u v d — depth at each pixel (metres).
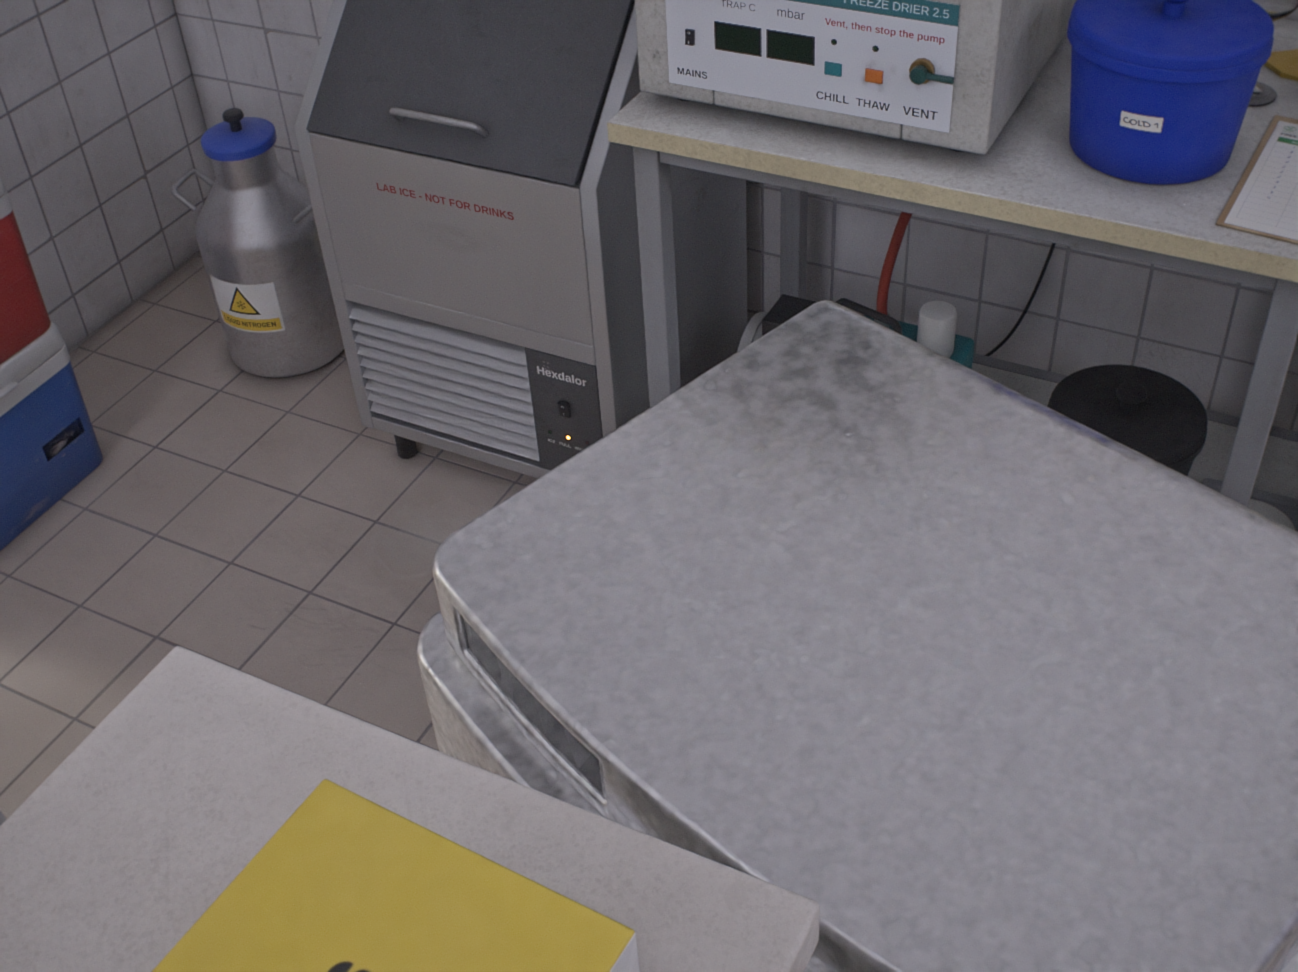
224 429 2.992
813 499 1.276
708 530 1.253
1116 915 0.947
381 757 0.604
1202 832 0.992
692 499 1.284
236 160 2.826
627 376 2.464
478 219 2.327
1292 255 1.661
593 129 2.187
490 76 2.255
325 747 0.610
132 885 0.562
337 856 0.448
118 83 3.157
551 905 0.431
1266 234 1.692
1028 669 1.114
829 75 1.860
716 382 1.412
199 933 0.430
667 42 1.943
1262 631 1.129
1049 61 2.074
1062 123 1.929
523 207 2.266
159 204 3.370
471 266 2.401
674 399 1.395
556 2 2.228
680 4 1.897
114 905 0.555
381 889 0.439
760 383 1.407
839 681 1.115
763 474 1.305
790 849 1.002
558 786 1.168
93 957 0.538
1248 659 1.108
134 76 3.192
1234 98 1.715
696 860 0.558
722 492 1.289
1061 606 1.162
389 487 2.823
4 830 0.585
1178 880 0.964
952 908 0.959
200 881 0.562
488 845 0.568
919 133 1.854
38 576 2.682
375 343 2.651
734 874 0.552
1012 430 1.333
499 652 1.162
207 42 3.262
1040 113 1.954
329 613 2.569
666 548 1.238
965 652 1.131
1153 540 1.213
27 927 0.549
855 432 1.343
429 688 1.286
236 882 0.443
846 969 0.962
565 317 2.373
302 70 3.179
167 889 0.560
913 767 1.049
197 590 2.632
